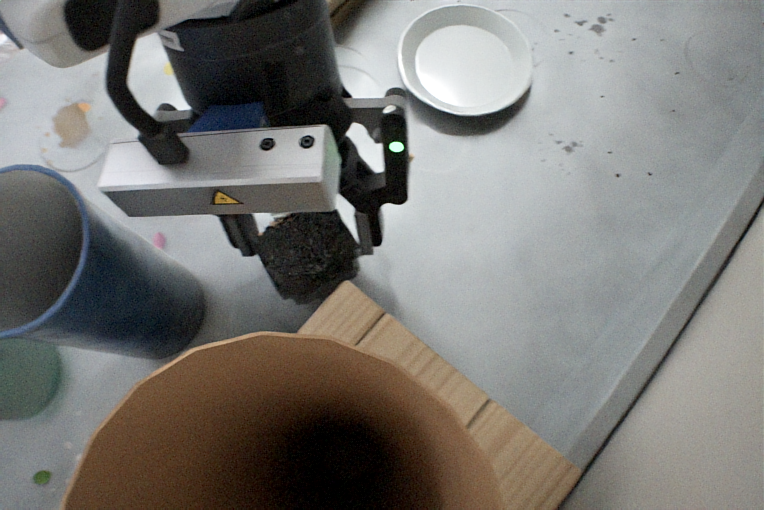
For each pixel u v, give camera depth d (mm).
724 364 207
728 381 194
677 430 203
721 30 424
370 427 215
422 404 119
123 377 346
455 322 358
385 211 378
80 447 333
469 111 385
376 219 310
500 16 406
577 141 394
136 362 349
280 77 216
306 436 236
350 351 112
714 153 393
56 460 331
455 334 356
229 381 133
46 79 407
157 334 295
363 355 111
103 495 111
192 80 217
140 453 121
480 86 401
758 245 257
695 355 237
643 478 199
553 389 346
